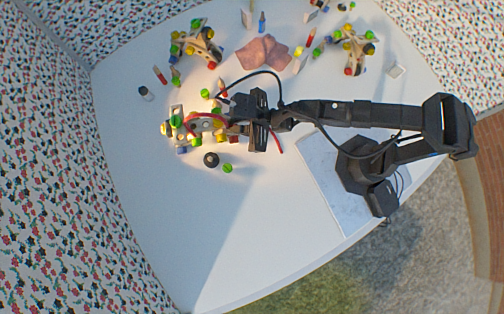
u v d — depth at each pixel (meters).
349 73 0.684
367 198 0.616
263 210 0.633
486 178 0.983
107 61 0.741
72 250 0.312
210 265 0.600
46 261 0.218
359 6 0.806
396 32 0.781
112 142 0.671
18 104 0.257
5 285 0.082
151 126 0.681
